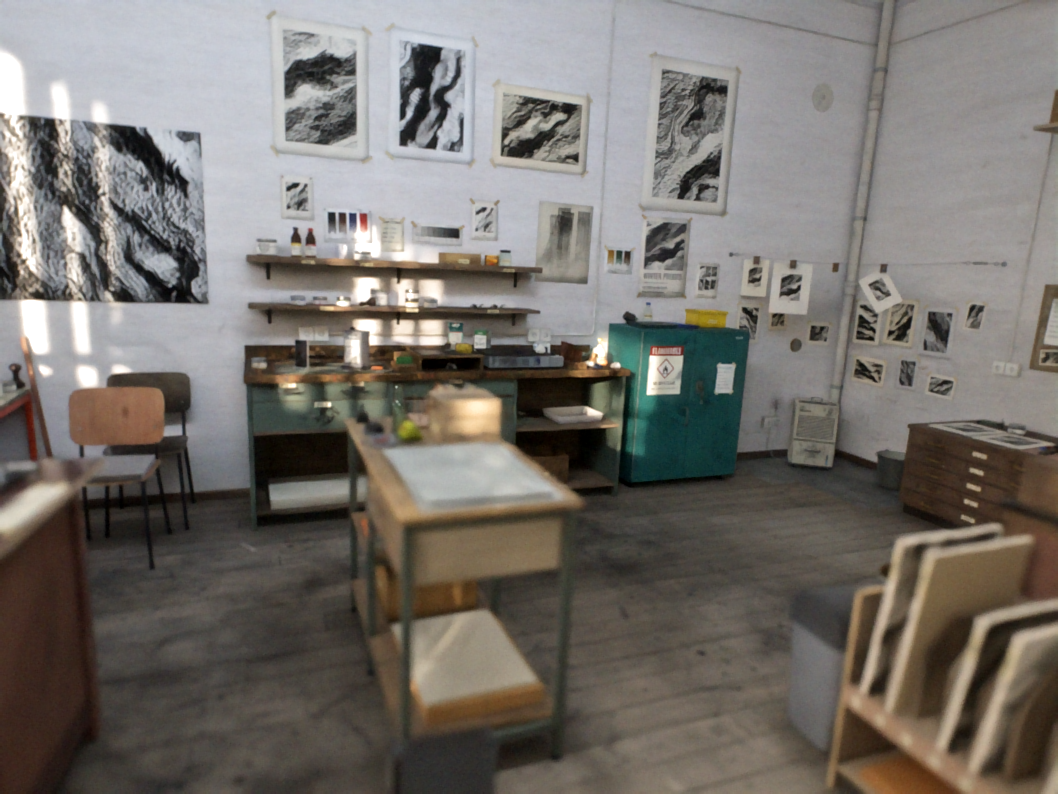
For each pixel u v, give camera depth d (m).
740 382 5.036
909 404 5.399
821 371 5.984
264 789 2.018
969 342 4.927
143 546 3.617
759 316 5.615
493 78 4.448
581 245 4.910
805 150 5.450
